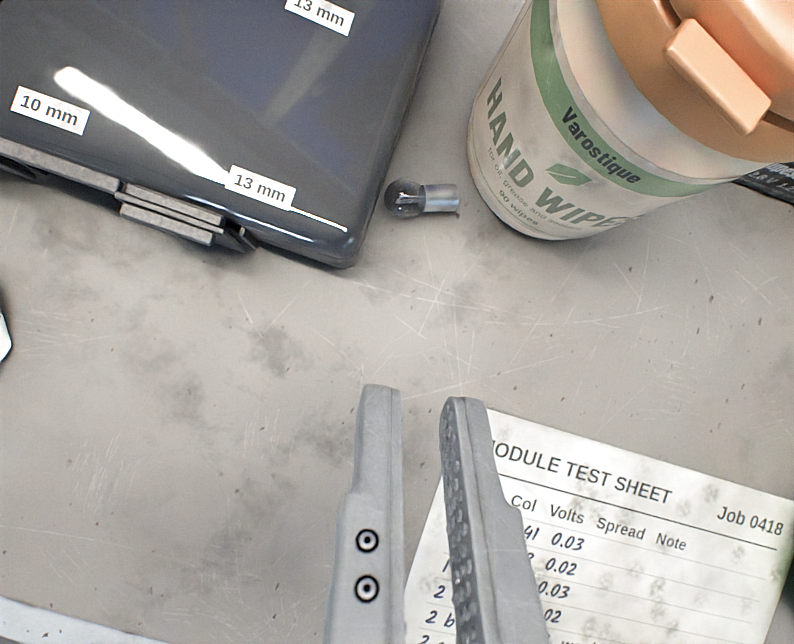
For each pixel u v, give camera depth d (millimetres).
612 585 286
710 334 287
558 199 196
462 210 255
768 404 298
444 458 119
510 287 263
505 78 181
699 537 295
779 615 311
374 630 74
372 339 251
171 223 183
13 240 219
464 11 248
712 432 292
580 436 276
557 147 167
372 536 85
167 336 233
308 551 252
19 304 221
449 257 255
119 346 230
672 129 127
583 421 276
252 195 185
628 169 153
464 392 262
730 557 300
